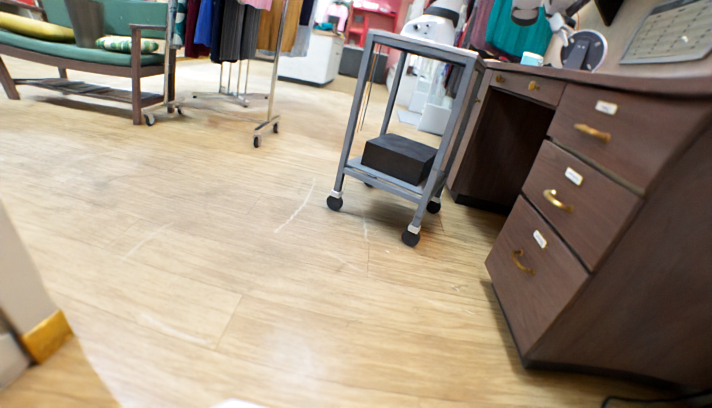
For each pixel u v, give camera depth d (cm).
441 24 95.2
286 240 103.5
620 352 64.0
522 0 84.1
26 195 88.9
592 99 61.7
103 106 193.8
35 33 153.4
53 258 69.3
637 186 46.3
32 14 359.3
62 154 119.9
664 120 43.1
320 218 120.8
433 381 65.8
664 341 60.8
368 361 68.1
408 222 132.9
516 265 75.7
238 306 74.3
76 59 154.8
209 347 61.9
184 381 53.3
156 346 58.1
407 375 66.3
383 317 81.7
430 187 104.1
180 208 105.8
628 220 47.6
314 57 419.7
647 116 46.3
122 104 205.5
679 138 40.3
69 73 278.6
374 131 268.0
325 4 641.5
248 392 55.1
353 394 59.8
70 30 169.7
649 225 47.3
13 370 44.9
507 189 154.0
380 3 661.1
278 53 164.2
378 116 336.1
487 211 162.9
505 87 113.1
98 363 50.5
